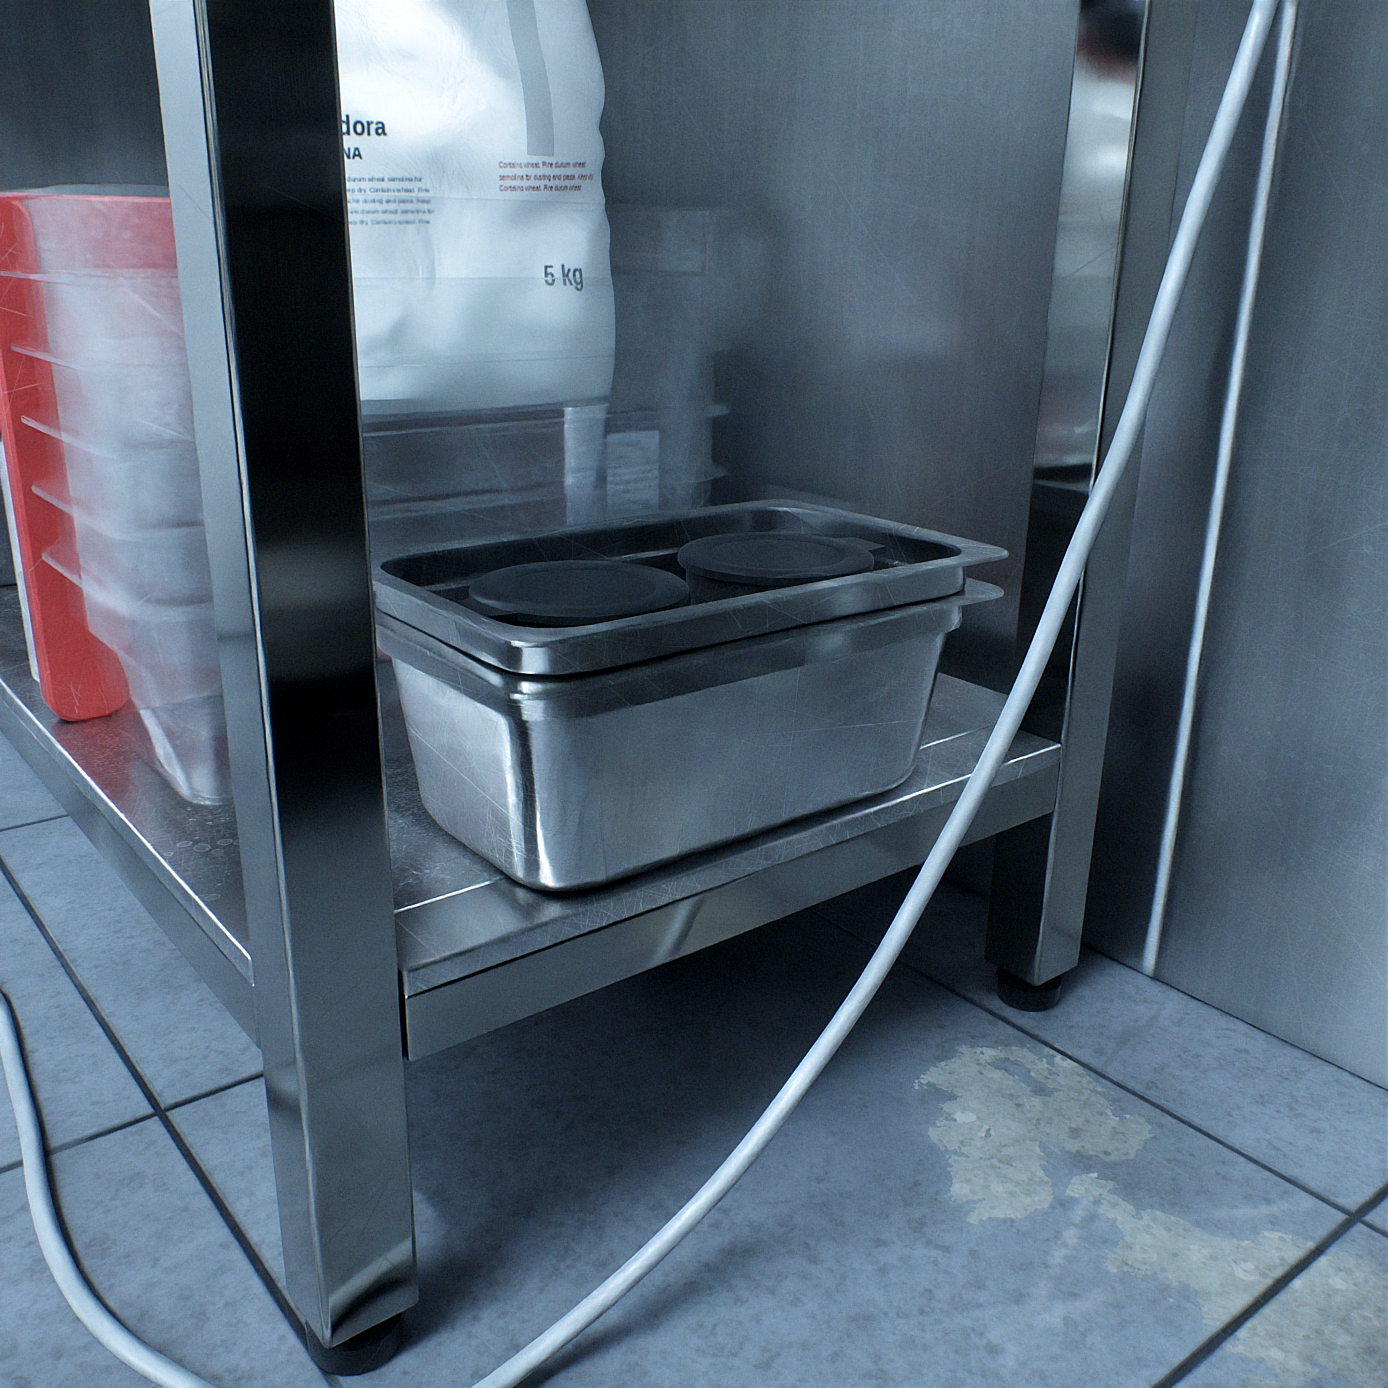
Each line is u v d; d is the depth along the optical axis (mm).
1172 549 731
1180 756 752
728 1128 657
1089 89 613
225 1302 545
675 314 1033
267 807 424
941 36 786
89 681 698
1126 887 799
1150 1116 672
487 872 542
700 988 781
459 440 796
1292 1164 638
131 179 1264
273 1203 601
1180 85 610
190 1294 549
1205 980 769
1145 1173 630
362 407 603
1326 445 654
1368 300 625
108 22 1218
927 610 569
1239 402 685
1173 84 607
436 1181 617
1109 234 619
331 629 416
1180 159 684
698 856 560
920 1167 632
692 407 1039
